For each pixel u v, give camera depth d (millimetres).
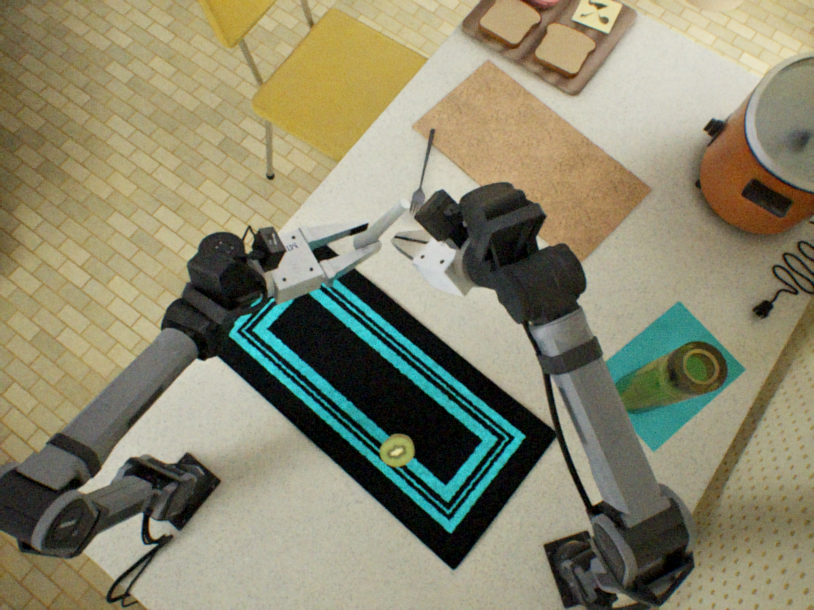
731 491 971
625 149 1178
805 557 714
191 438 1001
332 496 975
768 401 1054
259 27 2183
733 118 1050
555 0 1242
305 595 930
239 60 2138
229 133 2046
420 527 958
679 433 1011
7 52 2138
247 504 970
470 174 1154
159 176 1993
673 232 1124
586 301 1081
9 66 2120
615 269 1101
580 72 1211
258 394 1024
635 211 1137
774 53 2168
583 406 551
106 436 621
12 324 1833
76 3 2207
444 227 638
